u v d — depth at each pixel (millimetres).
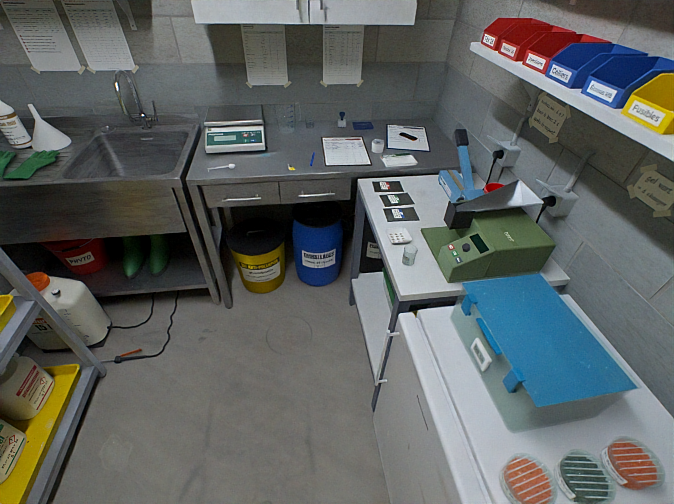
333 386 1730
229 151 1628
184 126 1864
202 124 1910
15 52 1571
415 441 960
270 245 1948
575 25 1042
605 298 1014
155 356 1812
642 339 914
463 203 1127
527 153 1294
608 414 819
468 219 1113
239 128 1672
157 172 1943
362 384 1742
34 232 1548
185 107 1837
